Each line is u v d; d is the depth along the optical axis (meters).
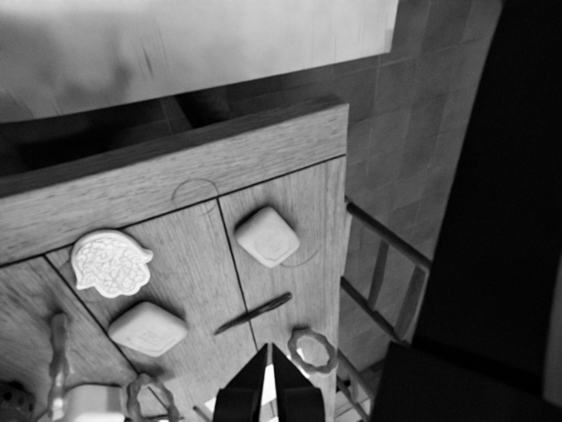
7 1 0.384
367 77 1.310
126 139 1.049
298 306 0.611
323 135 0.413
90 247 0.350
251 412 0.172
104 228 0.357
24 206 0.311
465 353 0.061
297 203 0.460
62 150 0.990
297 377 0.204
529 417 0.052
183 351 0.537
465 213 0.071
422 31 1.302
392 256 2.185
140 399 0.559
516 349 0.058
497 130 0.074
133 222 0.369
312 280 0.583
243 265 0.484
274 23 0.503
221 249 0.447
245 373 0.207
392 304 2.603
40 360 0.421
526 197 0.065
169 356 0.528
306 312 0.635
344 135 0.428
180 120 1.088
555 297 0.059
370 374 3.094
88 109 0.461
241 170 0.390
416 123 1.576
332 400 0.973
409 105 1.492
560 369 0.072
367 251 2.021
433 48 1.372
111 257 0.369
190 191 0.376
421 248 2.293
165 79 0.481
